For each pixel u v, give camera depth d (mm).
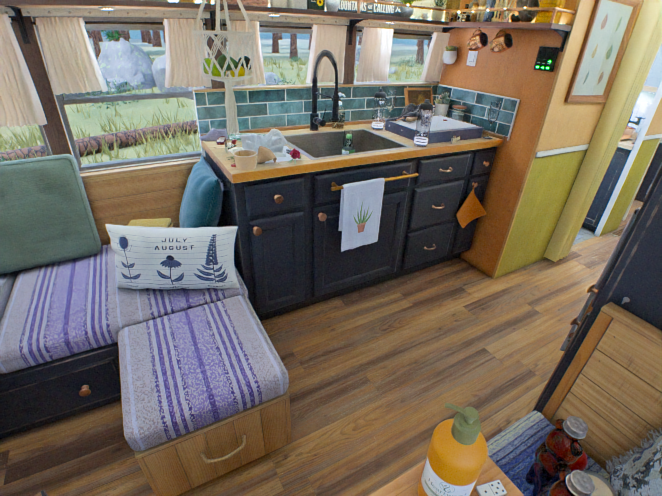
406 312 2104
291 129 2083
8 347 1177
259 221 1595
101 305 1377
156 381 1073
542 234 2482
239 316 1340
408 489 594
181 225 1745
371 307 2133
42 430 1381
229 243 1413
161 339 1220
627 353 782
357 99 2214
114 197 1737
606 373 833
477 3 1920
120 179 1708
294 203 1636
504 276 2462
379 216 1849
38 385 1280
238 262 1762
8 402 1252
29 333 1234
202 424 1041
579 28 1671
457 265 2562
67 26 1370
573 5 1616
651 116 2504
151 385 1060
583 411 906
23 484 1201
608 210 2917
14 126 1448
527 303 2212
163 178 1805
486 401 1592
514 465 859
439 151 1895
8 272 1516
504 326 2025
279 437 1284
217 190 1549
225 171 1491
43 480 1219
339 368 1732
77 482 1224
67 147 1610
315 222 1751
